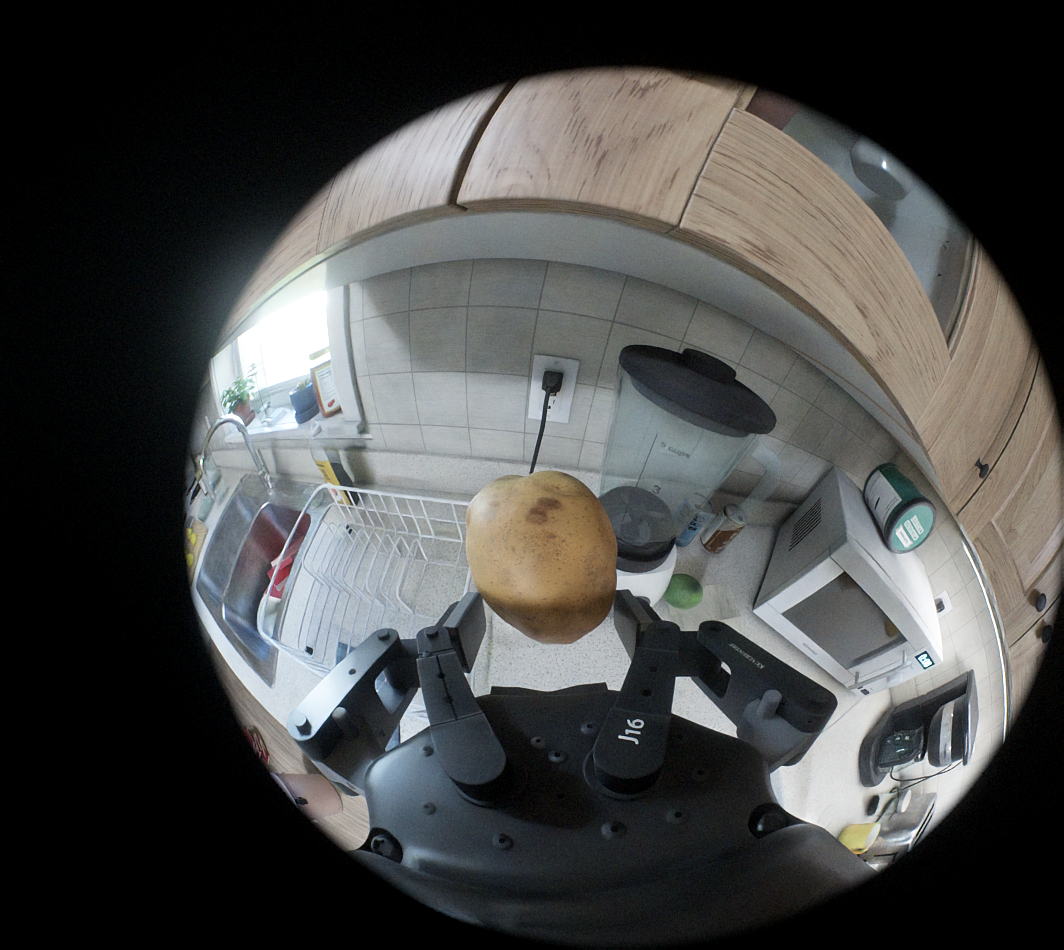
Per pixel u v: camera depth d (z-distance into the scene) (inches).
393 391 11.88
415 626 11.73
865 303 2.06
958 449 4.77
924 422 3.87
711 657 3.17
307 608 7.64
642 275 8.39
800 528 21.41
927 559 16.16
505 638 13.62
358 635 9.26
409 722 7.66
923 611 10.17
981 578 5.57
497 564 3.33
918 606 10.31
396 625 11.13
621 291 10.62
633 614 3.89
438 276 7.57
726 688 2.91
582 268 9.37
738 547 24.80
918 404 3.46
